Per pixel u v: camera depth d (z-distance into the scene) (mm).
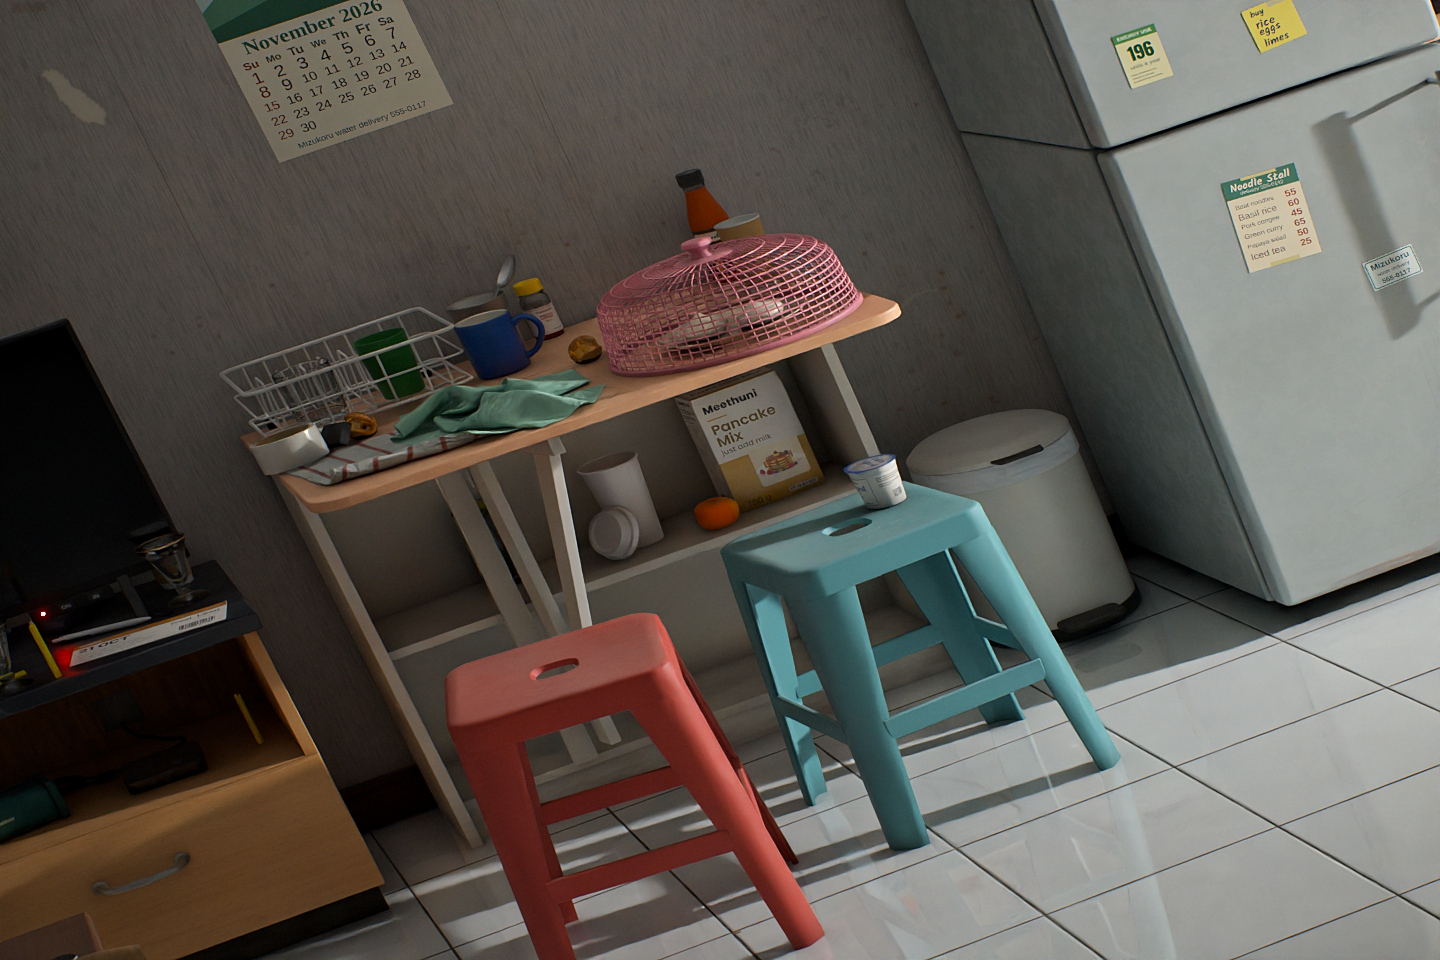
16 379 4417
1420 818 3793
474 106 4680
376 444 4338
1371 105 4396
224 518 4716
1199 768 4145
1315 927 3589
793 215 4840
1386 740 4055
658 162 4769
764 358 4195
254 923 4411
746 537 4313
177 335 4641
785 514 4685
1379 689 4231
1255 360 4433
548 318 4698
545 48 4689
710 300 4519
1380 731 4089
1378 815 3837
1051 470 4717
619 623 4093
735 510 4698
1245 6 4318
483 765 3870
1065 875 3934
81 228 4573
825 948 3930
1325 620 4547
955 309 4939
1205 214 4368
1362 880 3673
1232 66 4332
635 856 3909
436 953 4291
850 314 4275
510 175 4716
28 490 4454
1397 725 4092
